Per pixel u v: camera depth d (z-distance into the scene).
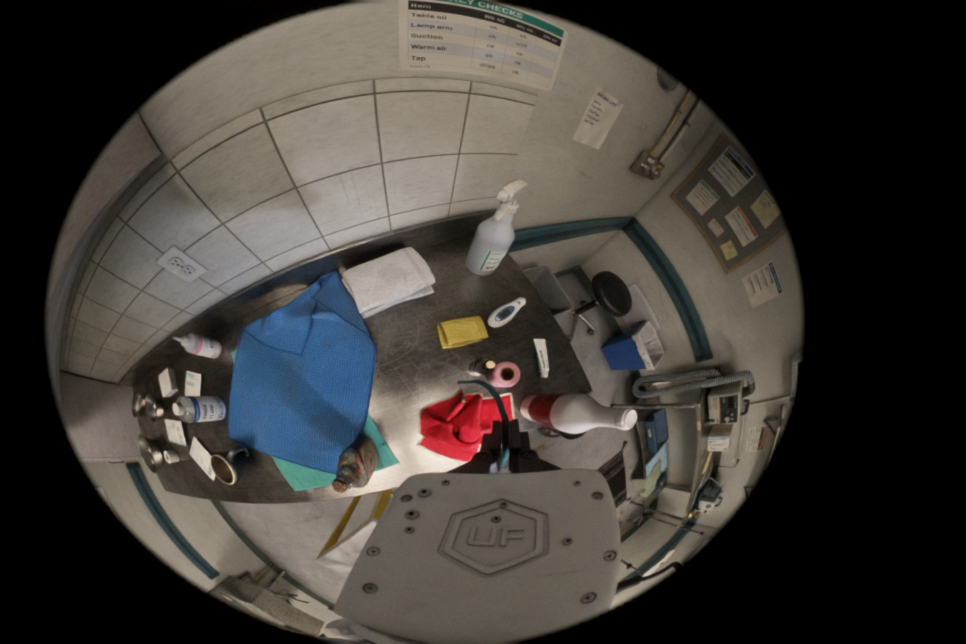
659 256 0.804
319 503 0.976
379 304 0.456
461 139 0.268
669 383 0.913
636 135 0.204
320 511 0.946
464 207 0.479
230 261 0.322
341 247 0.454
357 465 0.269
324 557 0.249
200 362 0.436
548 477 0.066
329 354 0.466
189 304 0.337
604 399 1.292
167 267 0.212
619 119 0.164
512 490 0.065
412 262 0.480
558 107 0.180
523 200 0.519
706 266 0.480
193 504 0.481
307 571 0.563
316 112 0.139
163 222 0.140
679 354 0.842
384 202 0.380
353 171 0.277
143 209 0.087
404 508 0.064
